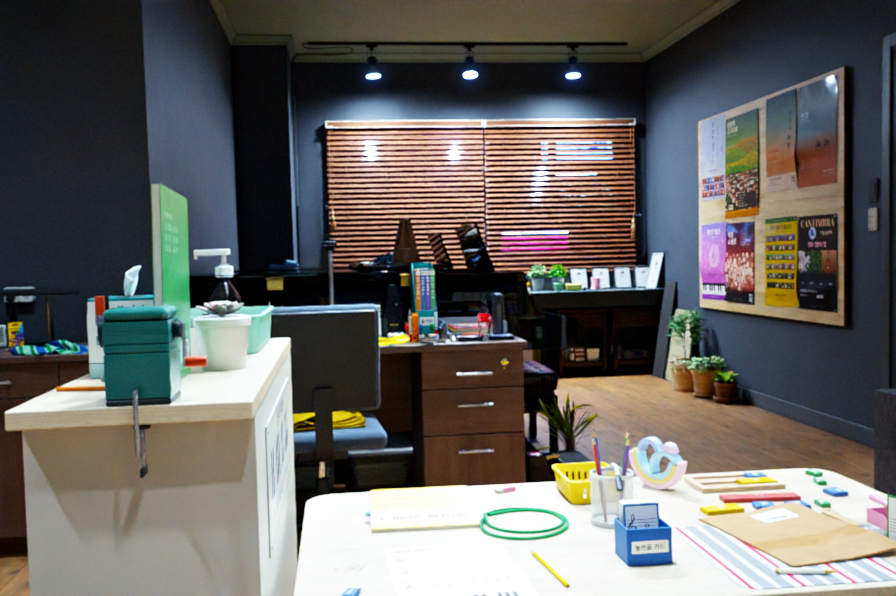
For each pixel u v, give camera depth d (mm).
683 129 7135
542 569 1453
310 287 3976
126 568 1161
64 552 1151
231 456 1169
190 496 1166
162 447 1158
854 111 4796
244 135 6999
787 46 5476
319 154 7674
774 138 5591
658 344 7575
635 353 7695
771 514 1695
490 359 3432
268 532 1329
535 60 7839
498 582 1399
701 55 6747
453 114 7792
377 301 4014
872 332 4695
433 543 1598
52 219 3723
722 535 1599
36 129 3697
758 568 1431
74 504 1149
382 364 3916
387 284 4015
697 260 6937
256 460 1174
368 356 3006
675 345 7272
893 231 4496
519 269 7874
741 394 6222
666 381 7261
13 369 3247
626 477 1654
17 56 3675
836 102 4907
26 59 3679
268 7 6191
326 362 2982
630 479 1700
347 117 7686
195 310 1967
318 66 7636
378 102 7711
